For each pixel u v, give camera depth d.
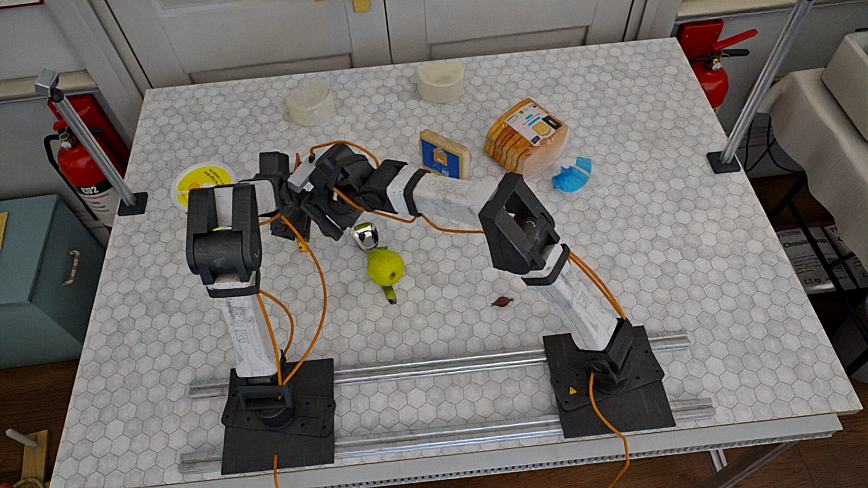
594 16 1.774
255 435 1.099
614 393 1.095
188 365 1.222
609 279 1.287
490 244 0.904
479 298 1.276
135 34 1.642
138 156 1.552
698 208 1.379
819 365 1.160
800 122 1.698
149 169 1.525
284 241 1.382
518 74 1.657
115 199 1.869
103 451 1.132
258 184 1.009
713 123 1.523
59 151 1.757
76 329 2.050
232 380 1.161
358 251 1.357
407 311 1.267
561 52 1.699
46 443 1.968
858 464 1.831
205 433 1.143
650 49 1.689
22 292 1.816
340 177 1.044
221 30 1.665
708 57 1.768
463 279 1.304
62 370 2.127
